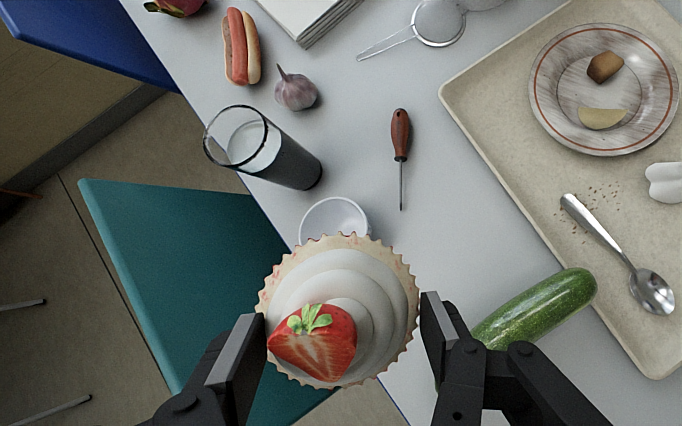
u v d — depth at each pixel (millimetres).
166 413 79
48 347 1182
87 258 1249
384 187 446
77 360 1165
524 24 488
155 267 377
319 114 478
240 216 534
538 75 445
